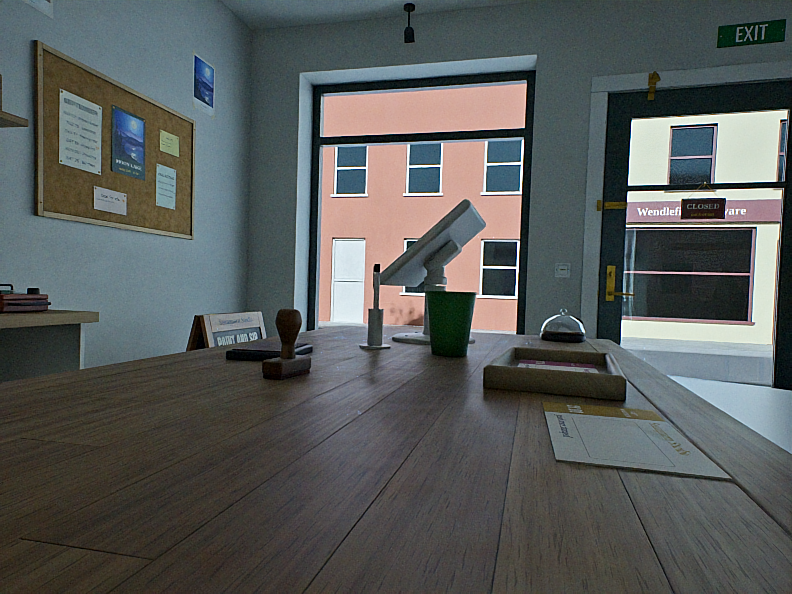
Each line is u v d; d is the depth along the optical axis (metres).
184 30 2.955
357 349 0.793
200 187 3.127
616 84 3.040
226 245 3.404
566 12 3.119
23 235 2.087
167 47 2.828
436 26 3.308
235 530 0.202
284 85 3.569
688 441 0.346
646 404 0.463
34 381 0.481
